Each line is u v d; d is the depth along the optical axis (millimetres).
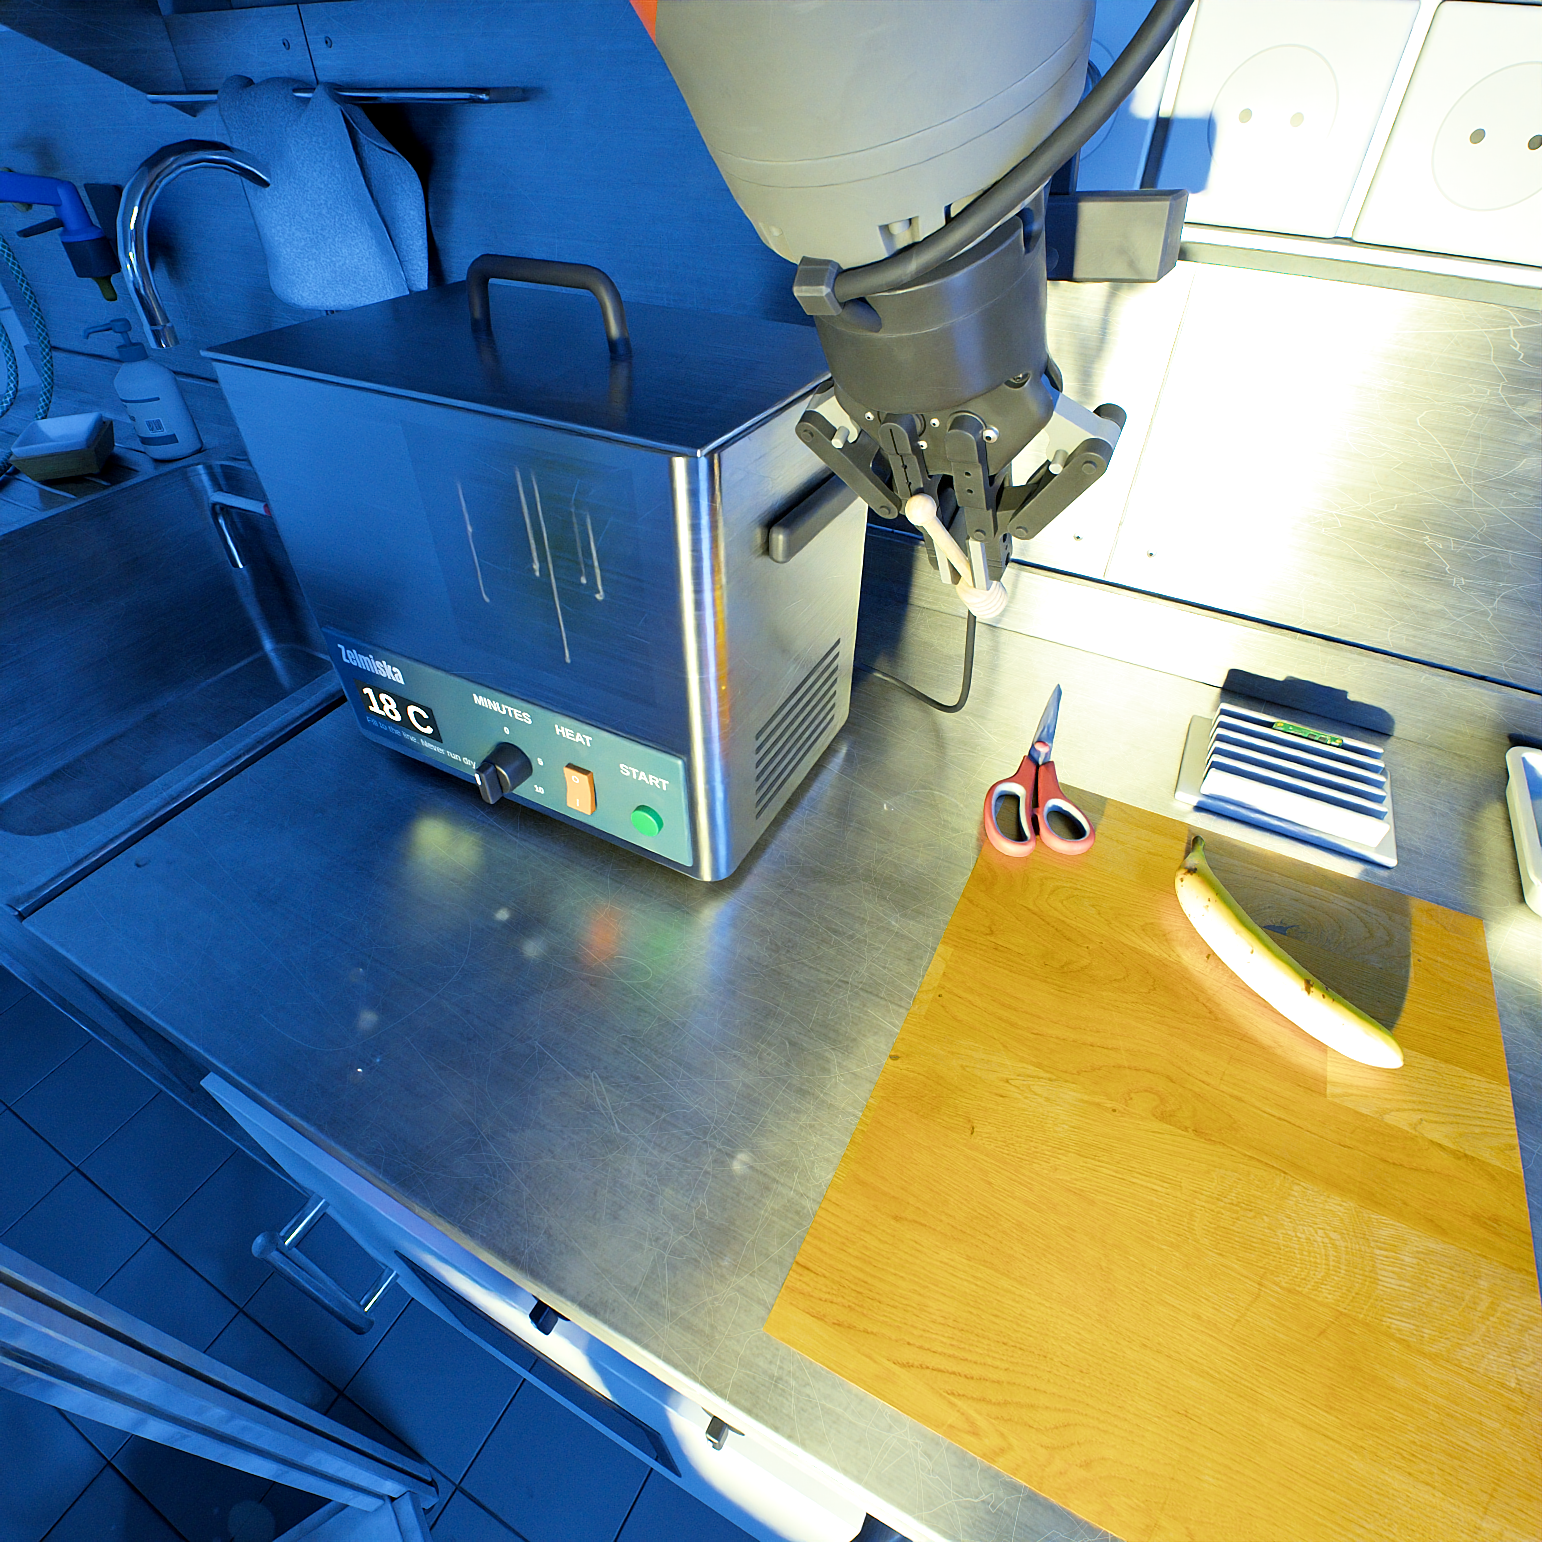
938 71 164
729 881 532
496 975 474
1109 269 280
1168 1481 304
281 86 727
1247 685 691
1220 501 629
